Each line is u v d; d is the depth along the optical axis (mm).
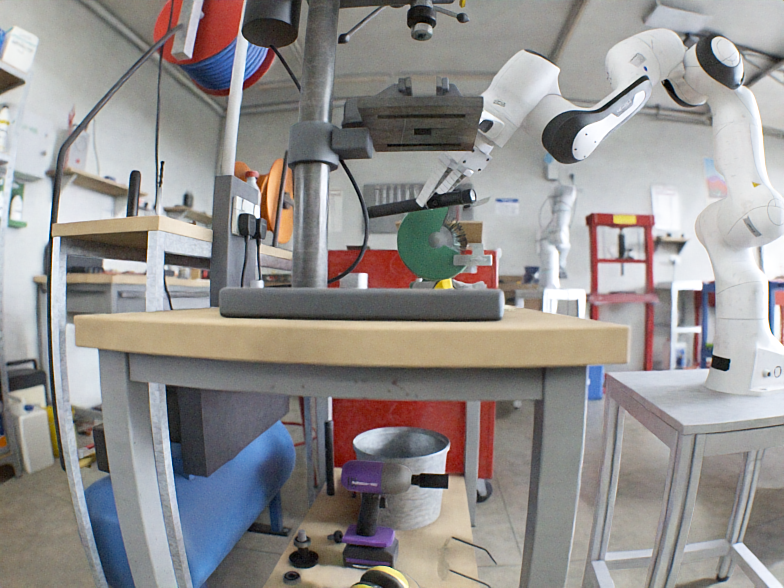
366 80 3483
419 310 454
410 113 507
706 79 678
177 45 898
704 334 1823
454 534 1008
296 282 554
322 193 562
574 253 3820
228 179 794
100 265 2210
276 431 1312
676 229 3739
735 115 677
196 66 1012
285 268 1229
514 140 3883
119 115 2532
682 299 3730
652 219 3427
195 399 797
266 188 1217
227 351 394
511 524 1377
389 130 565
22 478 1288
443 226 1052
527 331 377
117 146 2556
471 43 2951
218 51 963
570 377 402
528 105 682
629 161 3804
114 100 2453
